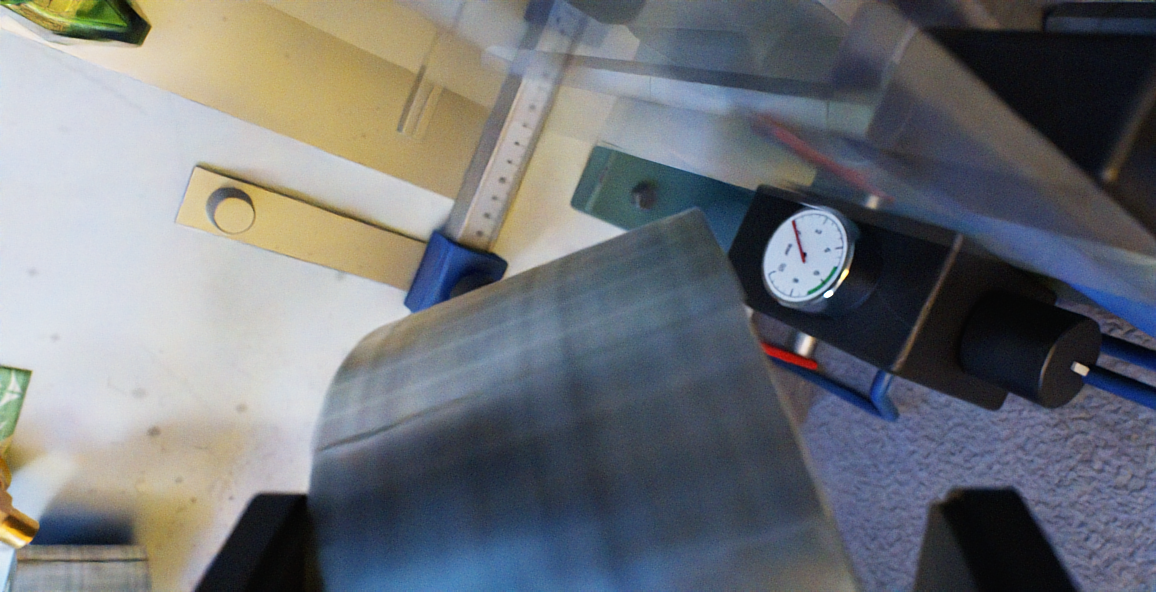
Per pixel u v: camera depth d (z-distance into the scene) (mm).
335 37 357
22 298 331
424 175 399
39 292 333
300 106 359
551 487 72
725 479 67
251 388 393
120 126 327
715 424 70
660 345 78
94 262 339
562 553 69
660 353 77
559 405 77
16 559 318
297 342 396
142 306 355
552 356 82
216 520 407
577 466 73
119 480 375
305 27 349
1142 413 365
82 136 322
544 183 436
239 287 373
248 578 72
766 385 70
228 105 344
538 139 403
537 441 76
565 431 75
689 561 66
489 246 409
